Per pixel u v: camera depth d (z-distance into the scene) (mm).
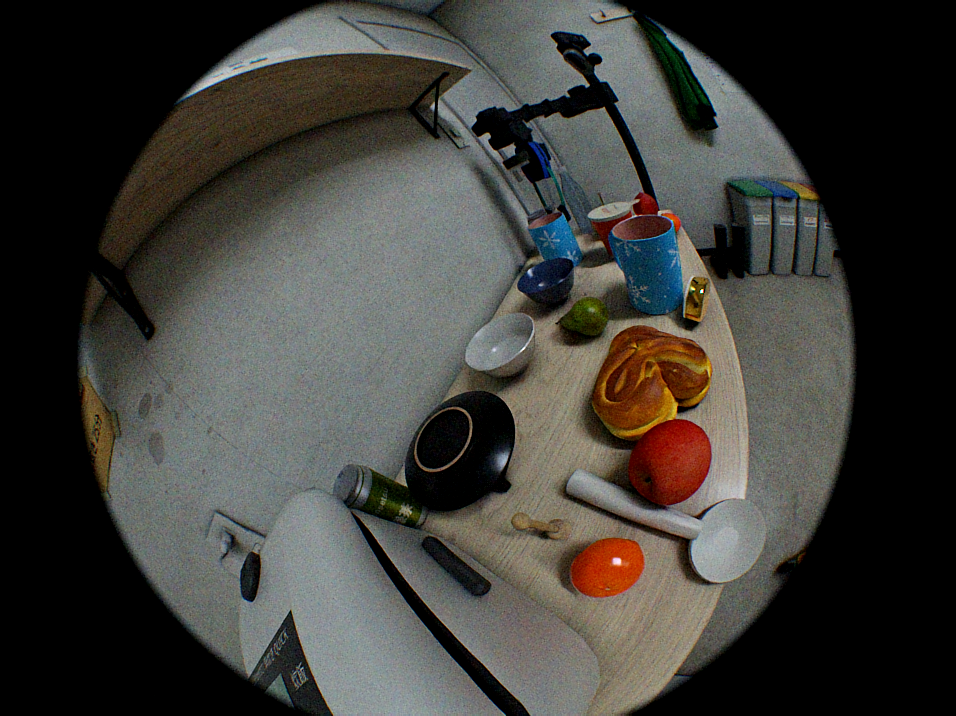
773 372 377
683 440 110
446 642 54
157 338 109
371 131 302
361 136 290
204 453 155
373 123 300
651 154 708
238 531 159
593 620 91
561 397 289
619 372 206
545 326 405
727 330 168
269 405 236
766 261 466
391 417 370
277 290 242
